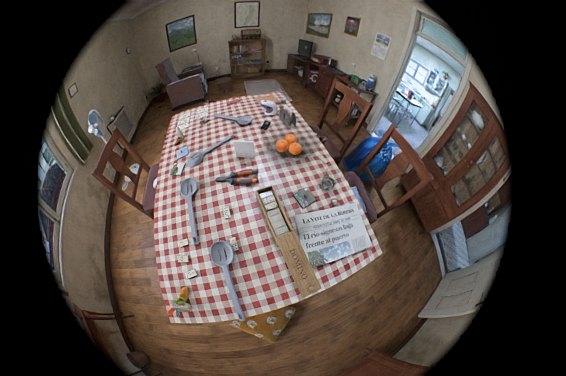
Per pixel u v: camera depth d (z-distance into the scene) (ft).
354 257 1.564
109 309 1.368
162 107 7.846
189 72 6.934
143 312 2.253
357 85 5.342
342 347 2.283
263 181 2.045
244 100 3.186
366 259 1.544
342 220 1.781
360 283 3.393
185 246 1.523
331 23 5.020
